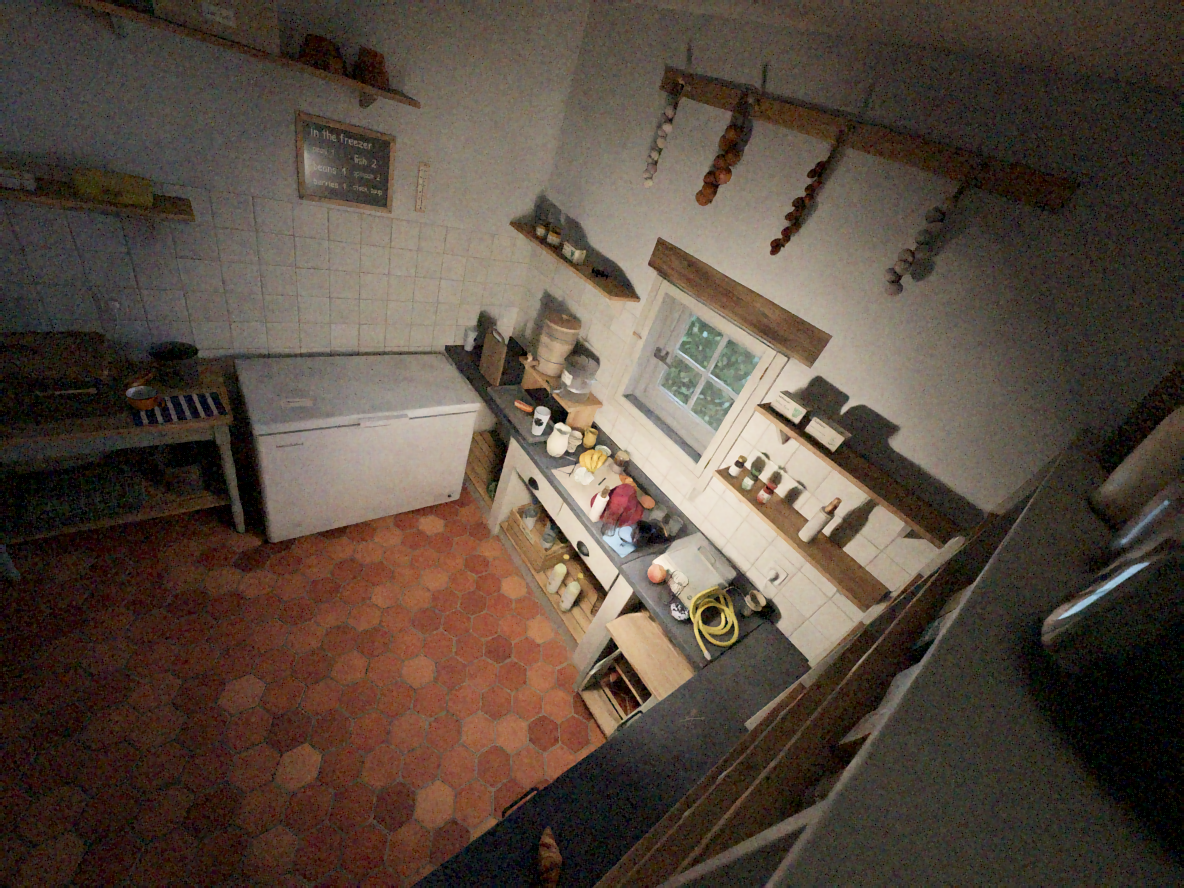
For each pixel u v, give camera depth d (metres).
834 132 1.539
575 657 2.482
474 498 3.234
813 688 1.035
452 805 1.869
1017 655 0.370
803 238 1.688
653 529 2.129
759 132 1.748
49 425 1.737
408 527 2.874
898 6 1.162
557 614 2.613
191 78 1.700
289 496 2.334
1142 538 0.488
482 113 2.321
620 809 1.292
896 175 1.443
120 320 2.029
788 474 1.876
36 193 1.549
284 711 1.938
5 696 1.702
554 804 1.253
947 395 1.434
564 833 1.209
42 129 1.581
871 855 0.217
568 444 2.527
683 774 1.418
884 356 1.549
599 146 2.389
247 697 1.935
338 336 2.626
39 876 1.412
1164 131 1.044
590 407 2.590
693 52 1.902
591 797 1.293
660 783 1.377
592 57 2.327
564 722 2.257
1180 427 0.619
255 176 1.981
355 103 2.015
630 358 2.433
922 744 0.275
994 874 0.228
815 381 1.737
